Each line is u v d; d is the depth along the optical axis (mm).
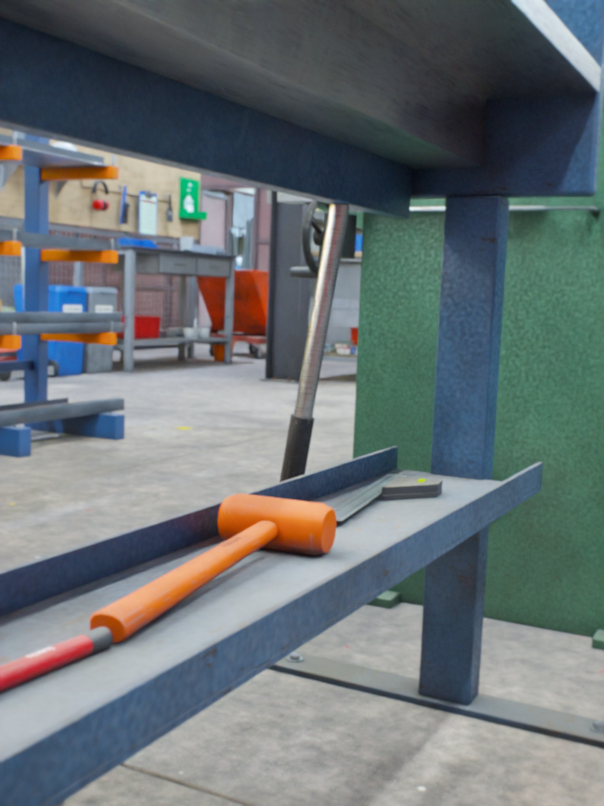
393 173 1334
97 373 6865
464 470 1394
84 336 3906
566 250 1730
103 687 617
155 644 696
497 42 1047
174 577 772
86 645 660
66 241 3633
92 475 3138
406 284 1874
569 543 1774
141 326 7443
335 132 1113
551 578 1795
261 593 823
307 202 2439
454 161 1310
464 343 1377
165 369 7446
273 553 952
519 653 1681
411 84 1097
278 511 945
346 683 1502
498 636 1763
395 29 1011
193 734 1328
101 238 13478
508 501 1205
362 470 1337
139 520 2547
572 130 1293
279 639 685
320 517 931
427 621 1441
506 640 1743
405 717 1407
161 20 683
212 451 3695
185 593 770
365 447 1945
